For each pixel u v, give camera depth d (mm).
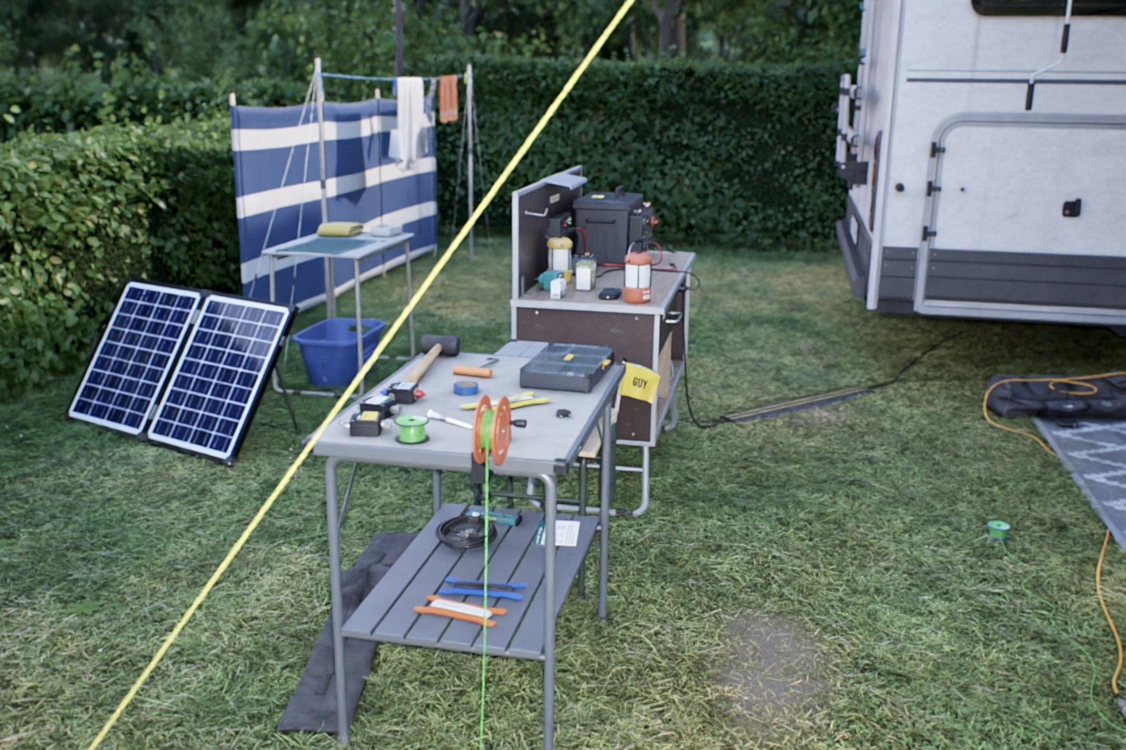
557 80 8824
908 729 2450
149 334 4475
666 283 3705
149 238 5522
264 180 5818
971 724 2417
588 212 4028
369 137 7187
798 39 17366
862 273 5118
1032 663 2718
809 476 3978
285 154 6025
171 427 4211
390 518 3538
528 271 3541
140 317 4541
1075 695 2594
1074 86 4581
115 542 3349
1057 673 2689
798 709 2508
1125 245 4693
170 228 5718
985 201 4764
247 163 5621
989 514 3668
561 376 2487
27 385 4668
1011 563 3298
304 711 2438
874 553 3348
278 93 9392
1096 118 4589
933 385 5197
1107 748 2389
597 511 3613
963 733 2418
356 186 6974
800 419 4663
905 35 4665
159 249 5619
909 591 3093
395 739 2390
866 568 3225
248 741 2367
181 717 2425
